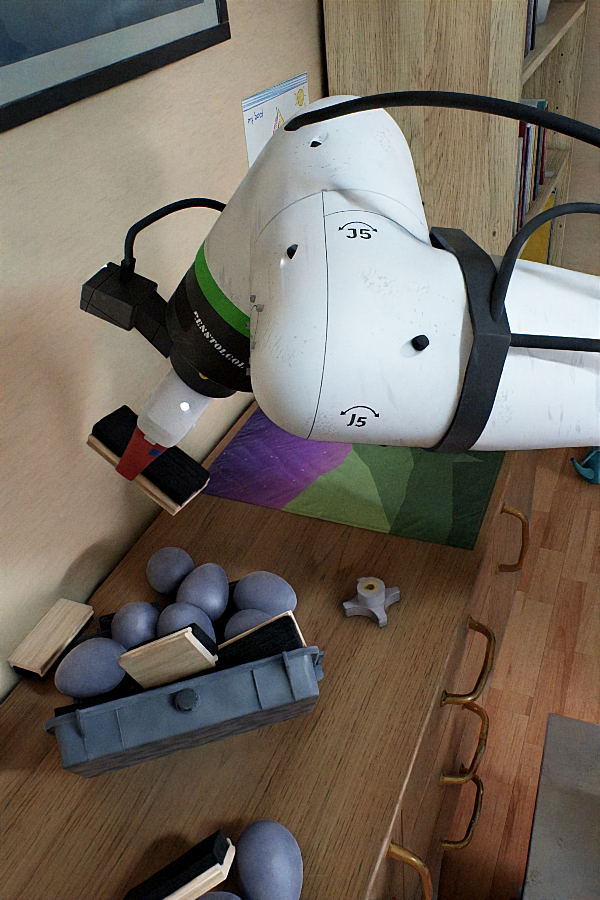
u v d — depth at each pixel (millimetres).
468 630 1071
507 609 1542
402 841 864
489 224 1443
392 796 745
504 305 367
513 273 384
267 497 1127
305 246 386
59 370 901
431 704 824
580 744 962
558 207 466
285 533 1062
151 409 572
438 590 952
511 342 360
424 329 363
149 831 739
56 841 740
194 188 1098
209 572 900
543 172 1904
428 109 1369
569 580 1936
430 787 986
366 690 845
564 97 2067
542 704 1660
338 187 408
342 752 787
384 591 916
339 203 399
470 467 1140
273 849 655
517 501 1382
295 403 371
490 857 1415
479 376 367
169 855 719
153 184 1009
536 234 2235
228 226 489
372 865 695
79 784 786
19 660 893
